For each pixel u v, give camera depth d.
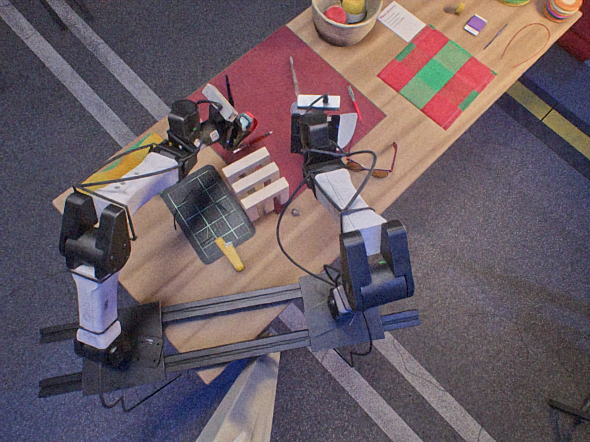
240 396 0.512
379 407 1.505
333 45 1.082
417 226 1.726
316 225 0.930
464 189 1.789
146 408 1.466
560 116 1.896
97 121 1.797
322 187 0.560
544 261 1.708
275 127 0.999
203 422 1.462
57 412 1.448
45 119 1.787
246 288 0.879
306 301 0.832
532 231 1.746
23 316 1.539
